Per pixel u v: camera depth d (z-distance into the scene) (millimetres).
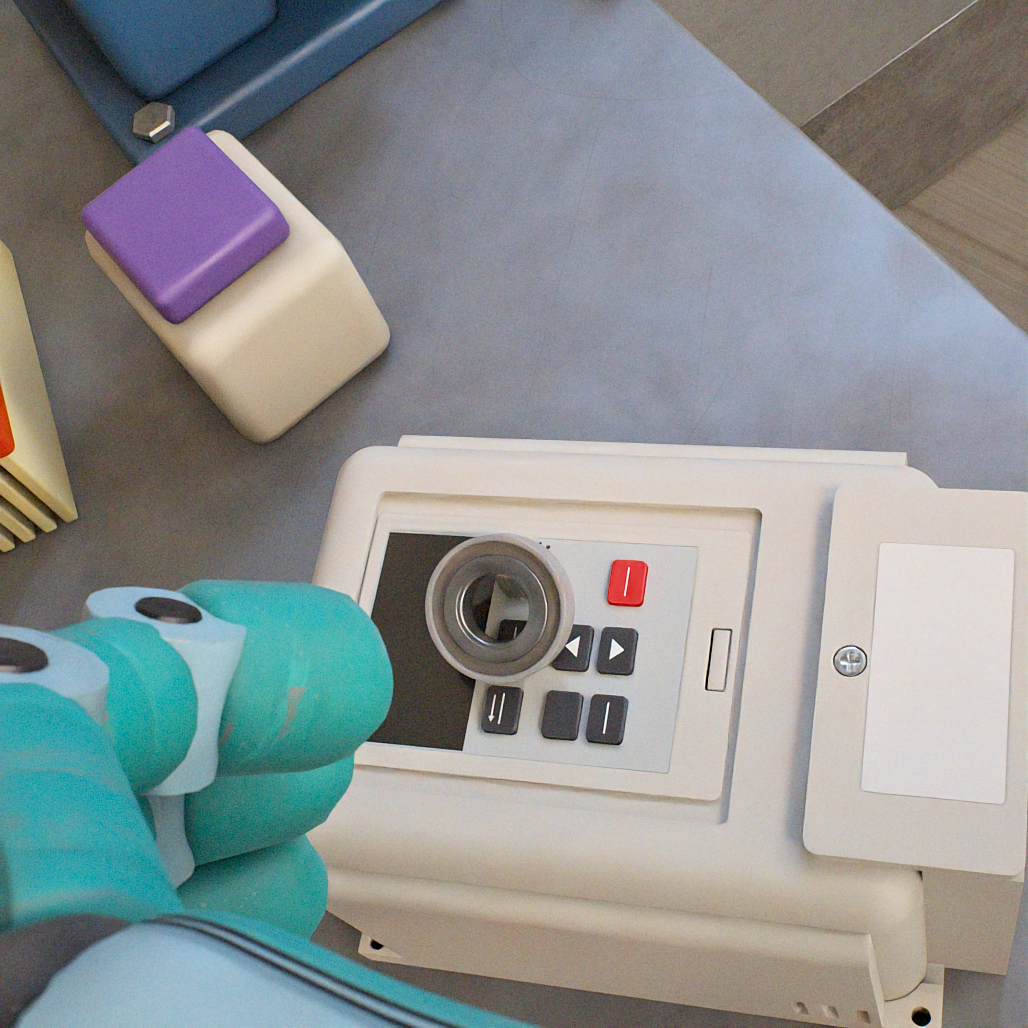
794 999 341
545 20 536
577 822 306
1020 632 297
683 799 305
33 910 84
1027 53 1459
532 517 342
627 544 332
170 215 439
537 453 350
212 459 486
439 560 341
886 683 299
